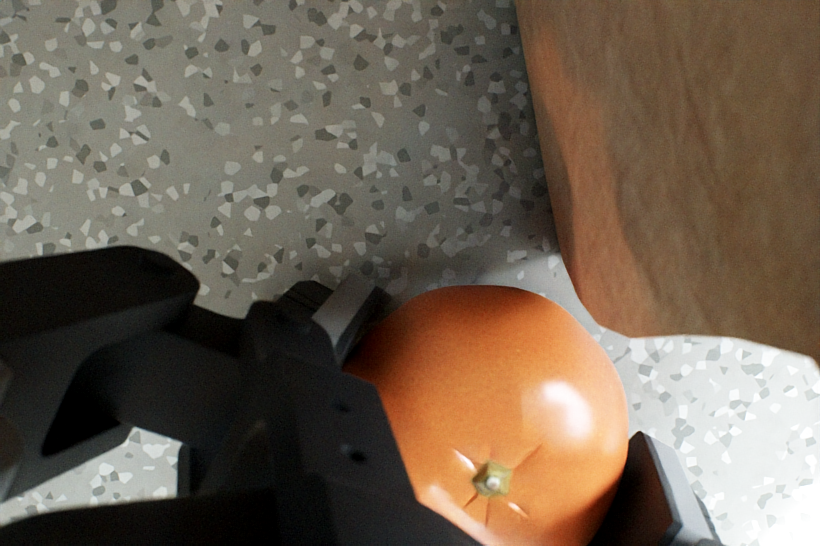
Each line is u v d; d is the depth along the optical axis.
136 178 0.164
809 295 0.068
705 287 0.091
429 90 0.163
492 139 0.165
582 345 0.144
